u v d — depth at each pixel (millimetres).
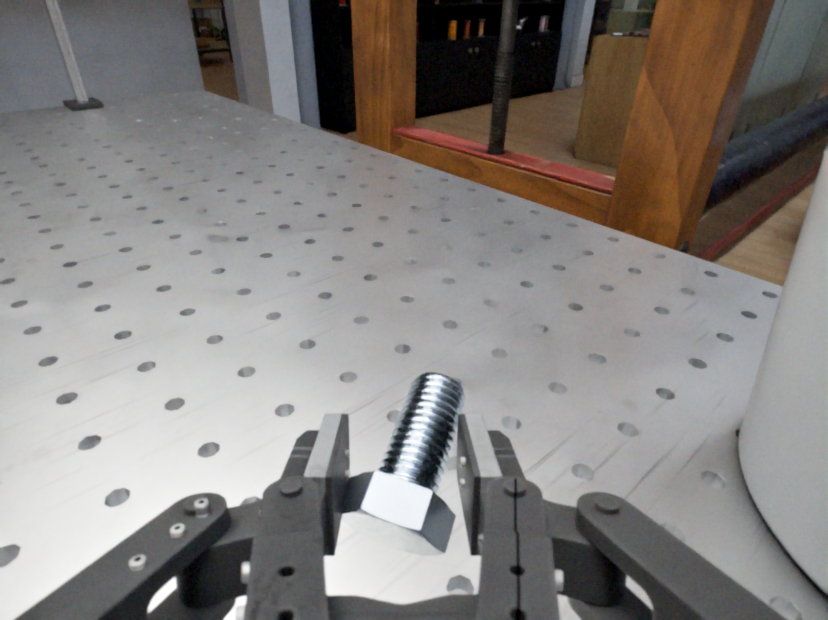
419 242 540
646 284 471
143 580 87
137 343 385
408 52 1003
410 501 135
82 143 837
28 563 240
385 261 502
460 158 947
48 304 429
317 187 677
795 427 229
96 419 319
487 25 5263
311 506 107
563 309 433
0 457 293
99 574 88
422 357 375
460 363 370
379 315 422
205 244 529
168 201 628
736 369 369
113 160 763
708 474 293
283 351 379
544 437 311
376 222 582
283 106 3833
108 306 432
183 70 4570
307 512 105
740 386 353
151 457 294
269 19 3505
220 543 103
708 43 604
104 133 892
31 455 294
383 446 303
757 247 2579
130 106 1078
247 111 1059
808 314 218
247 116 1015
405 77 1023
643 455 300
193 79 4657
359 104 1085
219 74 6891
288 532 99
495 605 76
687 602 84
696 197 697
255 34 3590
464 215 603
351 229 572
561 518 112
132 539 97
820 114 2468
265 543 89
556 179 825
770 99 4297
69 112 1023
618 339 398
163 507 267
